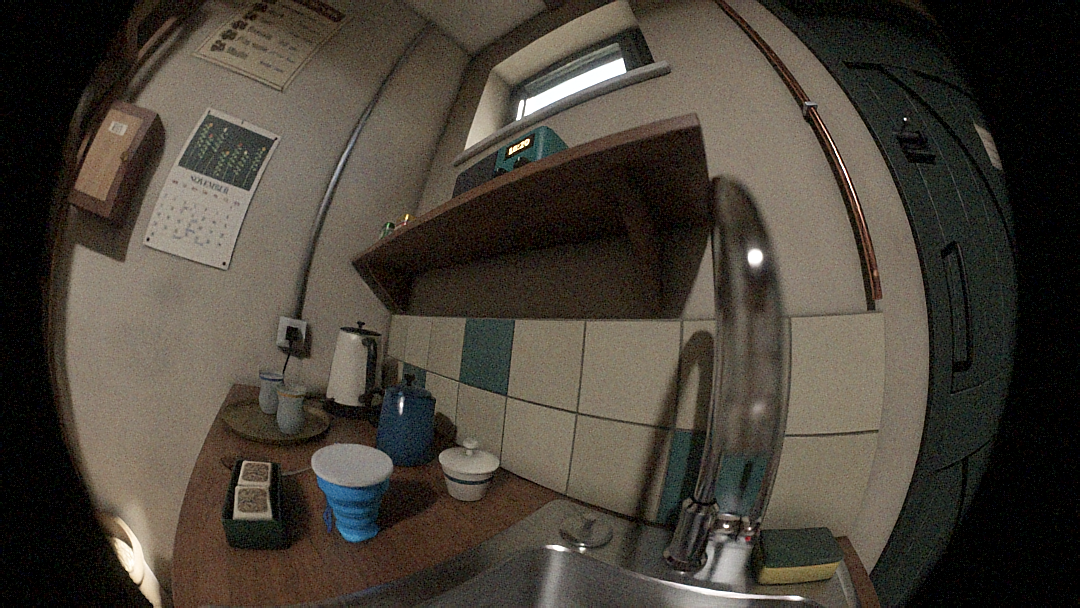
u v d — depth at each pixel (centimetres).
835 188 19.0
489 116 91.1
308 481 22.3
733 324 7.4
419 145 93.1
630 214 25.7
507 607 16.5
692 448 25.4
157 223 22.2
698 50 34.6
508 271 53.5
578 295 42.3
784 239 24.0
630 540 21.5
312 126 58.3
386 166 82.3
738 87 29.2
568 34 72.3
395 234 49.0
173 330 27.5
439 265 66.7
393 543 17.6
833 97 17.3
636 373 32.6
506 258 54.7
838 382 15.9
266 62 38.4
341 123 66.3
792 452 17.4
